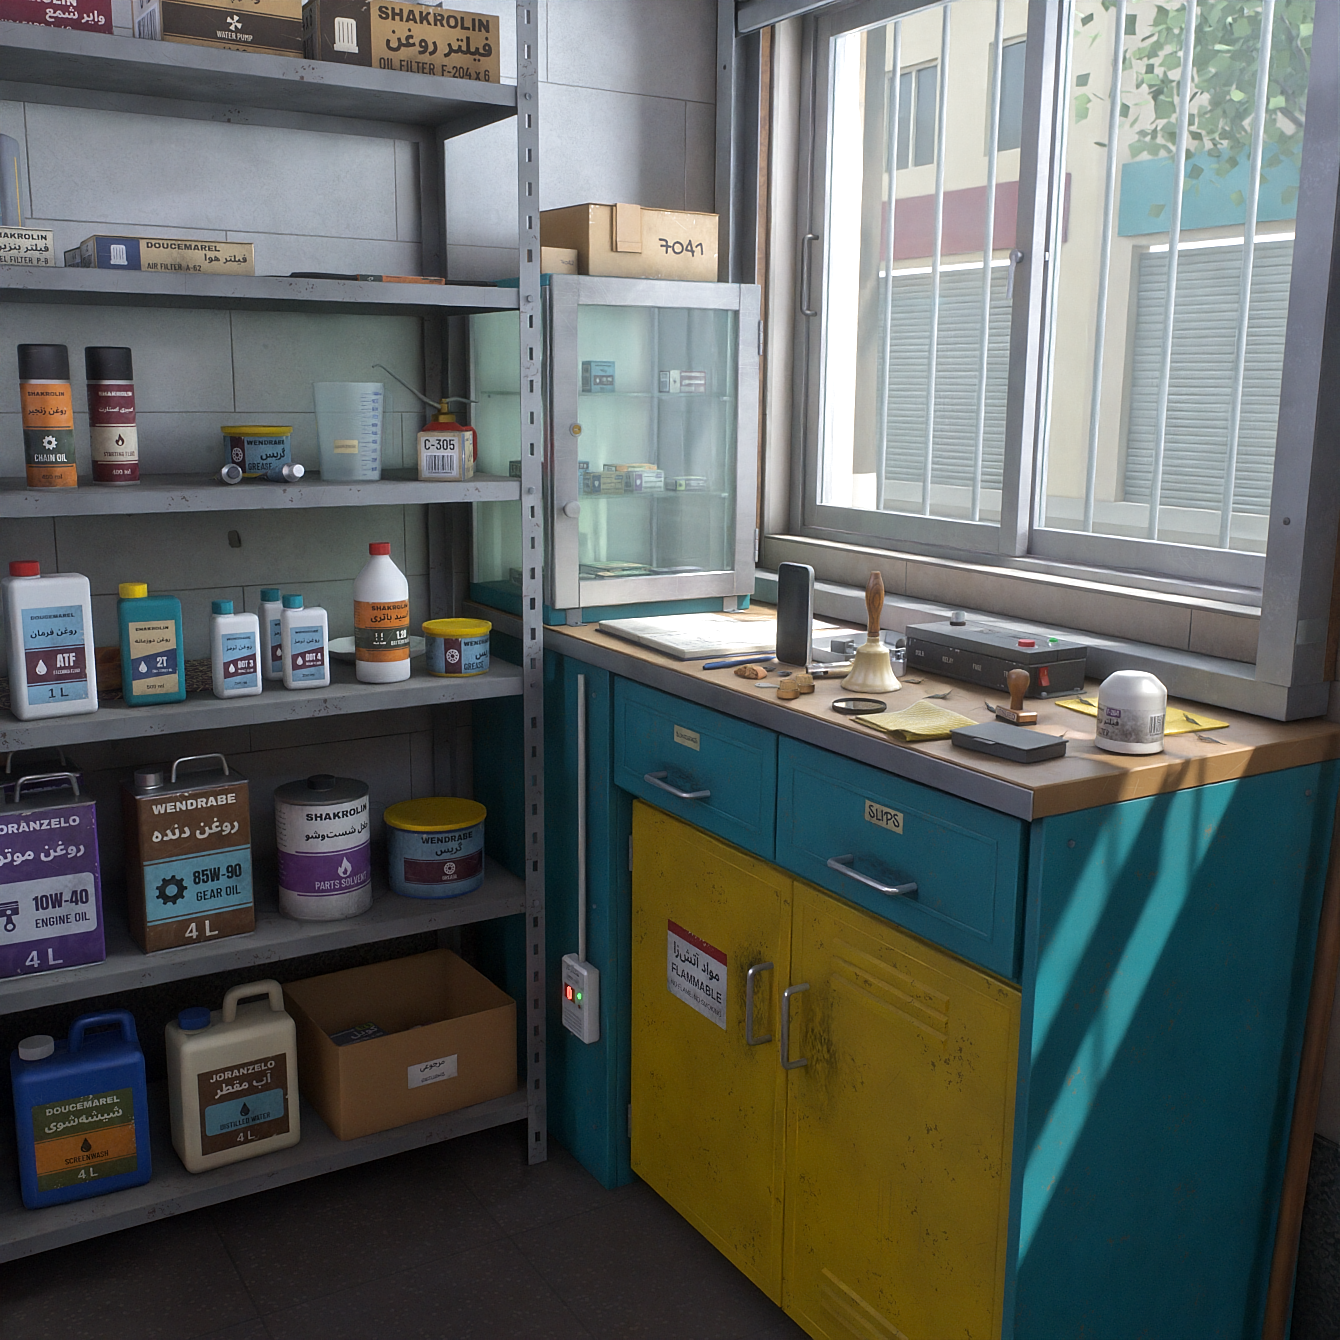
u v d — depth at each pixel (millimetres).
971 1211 1700
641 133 2770
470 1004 2686
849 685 1948
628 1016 2418
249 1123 2299
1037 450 2334
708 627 2344
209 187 2380
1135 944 1612
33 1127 2138
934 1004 1715
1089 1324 1687
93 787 2447
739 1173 2147
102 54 1892
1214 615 1942
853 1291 1922
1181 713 1815
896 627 2381
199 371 2422
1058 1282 1643
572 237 2438
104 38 1890
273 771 2606
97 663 2290
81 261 2082
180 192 2358
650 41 2747
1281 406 1725
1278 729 1748
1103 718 1627
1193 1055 1703
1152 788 1580
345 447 2220
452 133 2483
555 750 2473
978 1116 1674
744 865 2057
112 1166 2202
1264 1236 1846
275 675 2306
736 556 2589
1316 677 1773
